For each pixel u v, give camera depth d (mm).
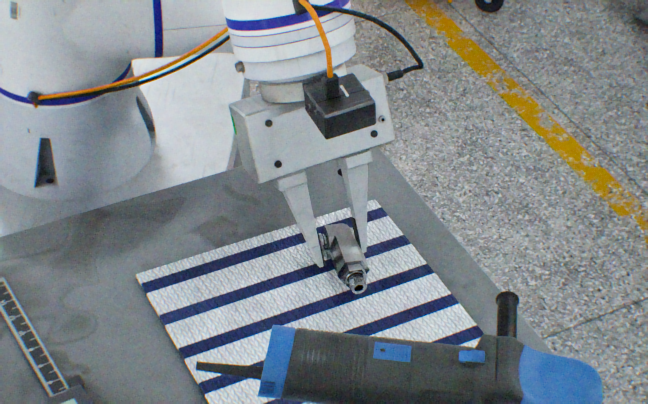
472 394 901
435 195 2539
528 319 2297
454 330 1083
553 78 2853
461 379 902
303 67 1020
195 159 1480
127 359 1049
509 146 2665
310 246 1111
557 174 2604
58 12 1292
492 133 2695
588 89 2828
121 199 1423
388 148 2643
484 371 899
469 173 2594
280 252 1146
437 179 2576
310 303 1100
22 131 1387
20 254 1135
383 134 1084
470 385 901
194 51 1324
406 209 1202
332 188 1220
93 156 1405
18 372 1034
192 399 1021
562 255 2426
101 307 1092
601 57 2923
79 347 1057
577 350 2246
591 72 2877
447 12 3034
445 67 2866
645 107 2788
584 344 2257
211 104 1559
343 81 1003
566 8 3072
